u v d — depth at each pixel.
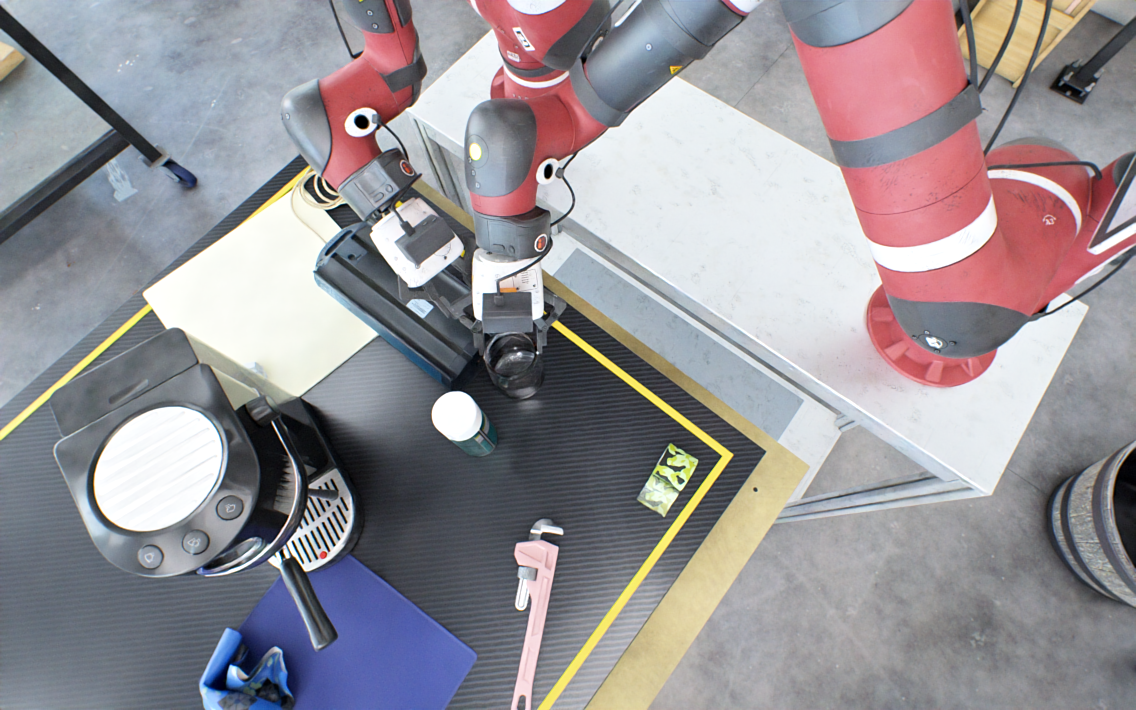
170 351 0.624
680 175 1.046
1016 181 0.583
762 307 0.952
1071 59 2.470
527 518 0.878
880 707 1.656
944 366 0.896
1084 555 1.640
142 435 0.585
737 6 0.565
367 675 0.806
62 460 0.577
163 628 0.835
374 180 0.744
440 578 0.851
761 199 1.024
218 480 0.571
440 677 0.804
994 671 1.681
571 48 0.719
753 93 2.441
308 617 0.678
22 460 0.925
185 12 2.675
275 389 0.954
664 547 0.858
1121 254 0.629
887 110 0.430
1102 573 1.594
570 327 0.986
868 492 1.162
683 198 1.029
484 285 0.767
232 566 0.623
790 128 2.374
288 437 0.710
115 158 2.391
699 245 0.995
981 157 0.465
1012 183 0.583
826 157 2.320
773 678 1.686
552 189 1.041
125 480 0.570
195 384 0.606
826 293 0.958
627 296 1.849
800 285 0.964
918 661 1.694
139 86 2.525
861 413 0.898
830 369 0.912
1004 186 0.585
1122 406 1.944
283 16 2.654
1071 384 1.974
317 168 0.742
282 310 1.004
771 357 0.949
